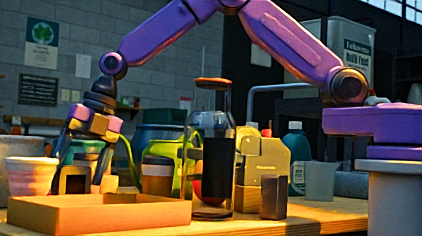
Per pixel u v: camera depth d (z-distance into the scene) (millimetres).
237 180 1155
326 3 10896
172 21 1042
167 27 1040
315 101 2028
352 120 1016
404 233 905
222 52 8748
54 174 1005
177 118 7229
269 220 1019
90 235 755
